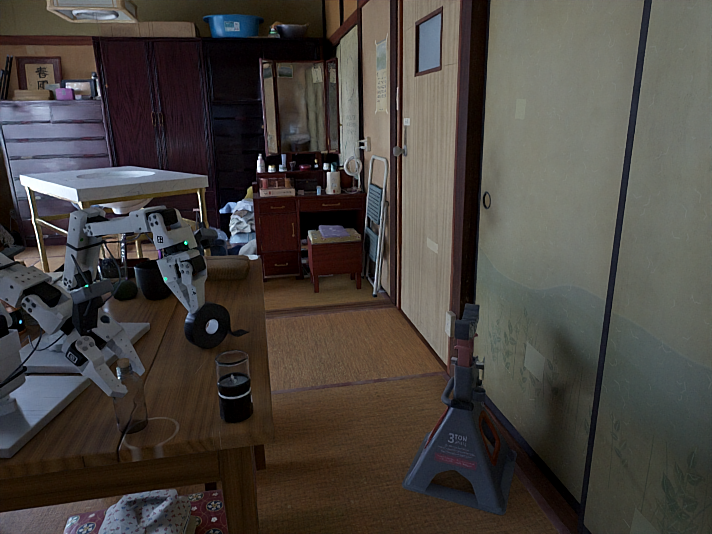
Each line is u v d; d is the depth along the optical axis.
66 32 4.721
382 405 2.021
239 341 0.962
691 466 0.995
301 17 5.067
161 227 0.772
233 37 4.527
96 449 0.653
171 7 4.828
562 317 1.451
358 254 3.316
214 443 0.674
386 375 2.257
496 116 1.753
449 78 2.030
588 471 1.324
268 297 3.279
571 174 1.361
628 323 1.139
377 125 3.233
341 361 2.395
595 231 1.281
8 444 0.641
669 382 1.034
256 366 0.863
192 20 4.891
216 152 4.706
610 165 1.209
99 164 4.686
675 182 0.982
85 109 4.541
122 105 4.451
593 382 1.334
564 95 1.366
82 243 0.846
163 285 1.181
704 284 0.935
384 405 2.020
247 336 0.984
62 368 0.850
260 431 0.684
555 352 1.500
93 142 4.626
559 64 1.377
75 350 0.635
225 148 4.712
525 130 1.574
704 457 0.963
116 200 2.122
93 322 0.656
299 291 3.382
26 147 4.534
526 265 1.628
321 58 5.207
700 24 0.903
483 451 1.499
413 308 2.759
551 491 1.544
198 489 1.582
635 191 1.088
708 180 0.910
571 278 1.395
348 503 1.511
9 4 4.579
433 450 1.548
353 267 3.334
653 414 1.084
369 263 3.783
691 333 0.971
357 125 3.898
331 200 3.503
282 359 2.427
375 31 3.109
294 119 3.652
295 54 4.606
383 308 3.043
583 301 1.350
